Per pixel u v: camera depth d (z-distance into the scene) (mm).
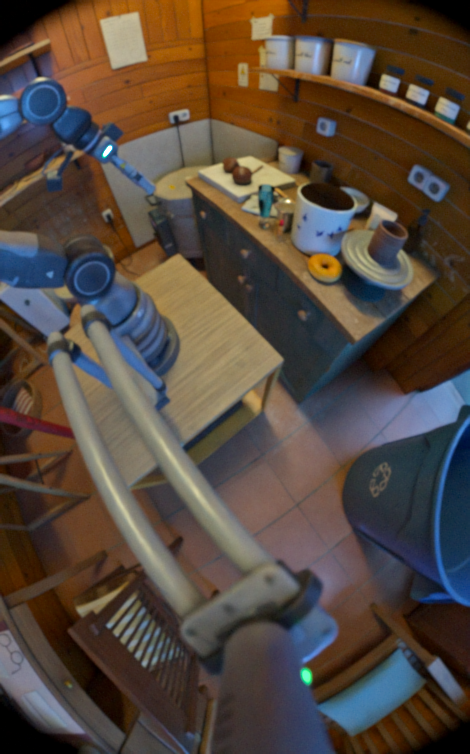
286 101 691
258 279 895
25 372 1319
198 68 777
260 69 493
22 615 357
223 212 775
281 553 1045
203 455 1086
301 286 652
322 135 710
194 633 75
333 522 1096
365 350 1251
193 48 644
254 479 1187
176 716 214
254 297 1028
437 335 930
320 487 1167
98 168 1043
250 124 950
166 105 921
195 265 1612
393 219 535
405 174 565
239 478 1189
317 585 87
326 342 726
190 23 489
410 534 518
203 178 850
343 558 1020
